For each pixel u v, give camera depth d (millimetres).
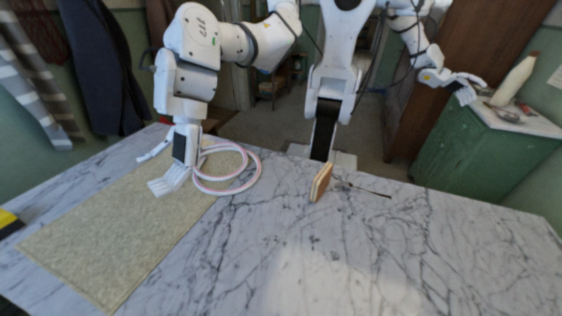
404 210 662
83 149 1121
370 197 701
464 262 535
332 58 810
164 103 362
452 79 1001
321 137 1036
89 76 963
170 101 370
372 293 471
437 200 700
